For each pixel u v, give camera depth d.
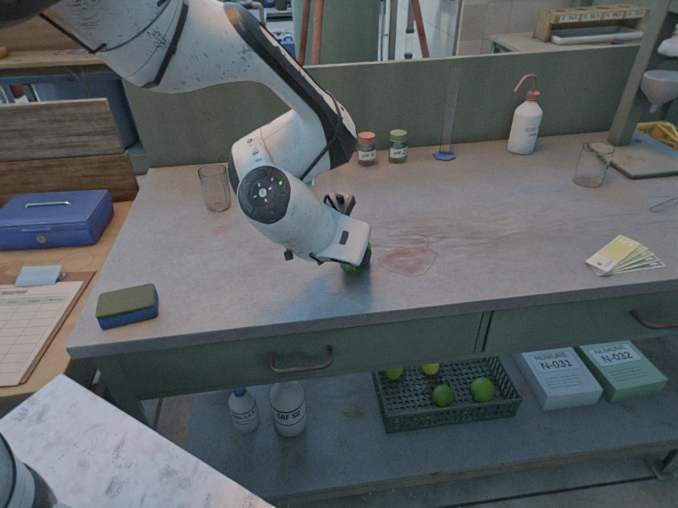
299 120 0.576
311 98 0.527
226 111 1.217
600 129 1.399
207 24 0.423
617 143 1.269
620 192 1.097
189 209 1.090
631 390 1.338
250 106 1.217
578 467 1.407
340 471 1.214
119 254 0.946
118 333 0.761
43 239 1.121
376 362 0.897
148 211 1.088
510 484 1.369
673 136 1.931
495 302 0.809
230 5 0.448
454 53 2.829
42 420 0.687
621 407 1.350
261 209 0.529
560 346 0.950
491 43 2.778
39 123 1.175
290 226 0.546
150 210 1.091
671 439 1.266
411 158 1.290
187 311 0.799
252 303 0.811
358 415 1.349
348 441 1.283
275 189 0.527
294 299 0.817
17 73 2.314
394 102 1.263
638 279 0.836
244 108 1.218
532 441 1.269
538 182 1.151
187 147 1.262
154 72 0.422
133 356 0.799
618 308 0.895
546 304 0.830
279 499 1.181
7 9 0.267
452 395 1.336
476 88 1.270
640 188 1.110
